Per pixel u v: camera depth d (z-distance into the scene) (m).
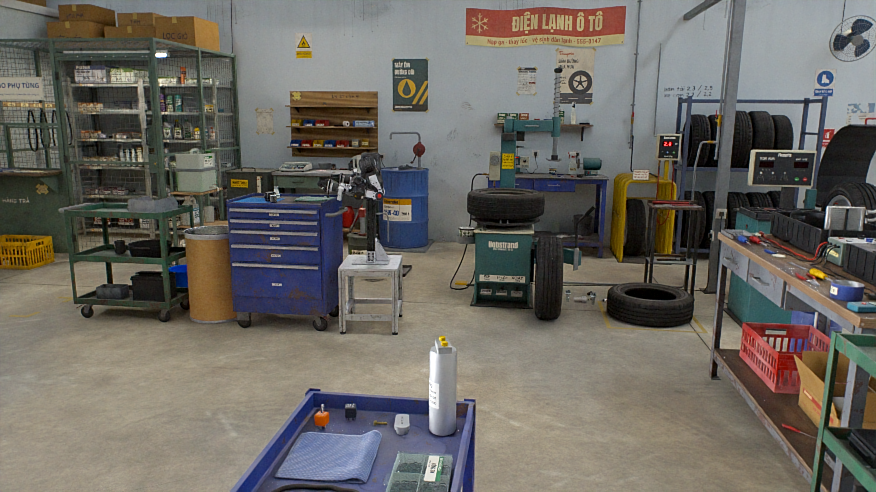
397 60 7.409
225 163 7.755
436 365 1.413
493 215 4.965
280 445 1.374
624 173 7.235
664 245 6.796
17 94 6.272
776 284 2.786
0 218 6.574
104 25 7.347
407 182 7.039
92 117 8.025
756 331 3.560
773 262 2.863
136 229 7.842
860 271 2.578
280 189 7.681
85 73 7.537
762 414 2.928
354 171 4.665
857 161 4.833
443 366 1.409
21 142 7.066
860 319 2.070
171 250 4.926
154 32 7.135
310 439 1.419
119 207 4.917
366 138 7.626
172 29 6.967
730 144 5.325
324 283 4.366
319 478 1.269
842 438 2.112
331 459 1.337
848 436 2.108
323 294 4.383
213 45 7.355
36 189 6.454
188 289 4.716
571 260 5.380
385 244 7.253
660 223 7.098
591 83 7.165
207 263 4.553
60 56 6.133
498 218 4.969
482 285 5.212
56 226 6.503
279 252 4.355
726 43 5.209
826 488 2.312
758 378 3.289
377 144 7.621
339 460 1.334
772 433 2.803
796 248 3.180
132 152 7.645
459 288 5.583
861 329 2.093
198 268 4.569
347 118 7.611
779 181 4.724
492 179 5.544
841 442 2.092
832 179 4.906
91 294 4.837
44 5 7.674
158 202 4.523
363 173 4.257
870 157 4.798
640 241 6.748
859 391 2.130
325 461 1.329
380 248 4.500
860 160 4.824
